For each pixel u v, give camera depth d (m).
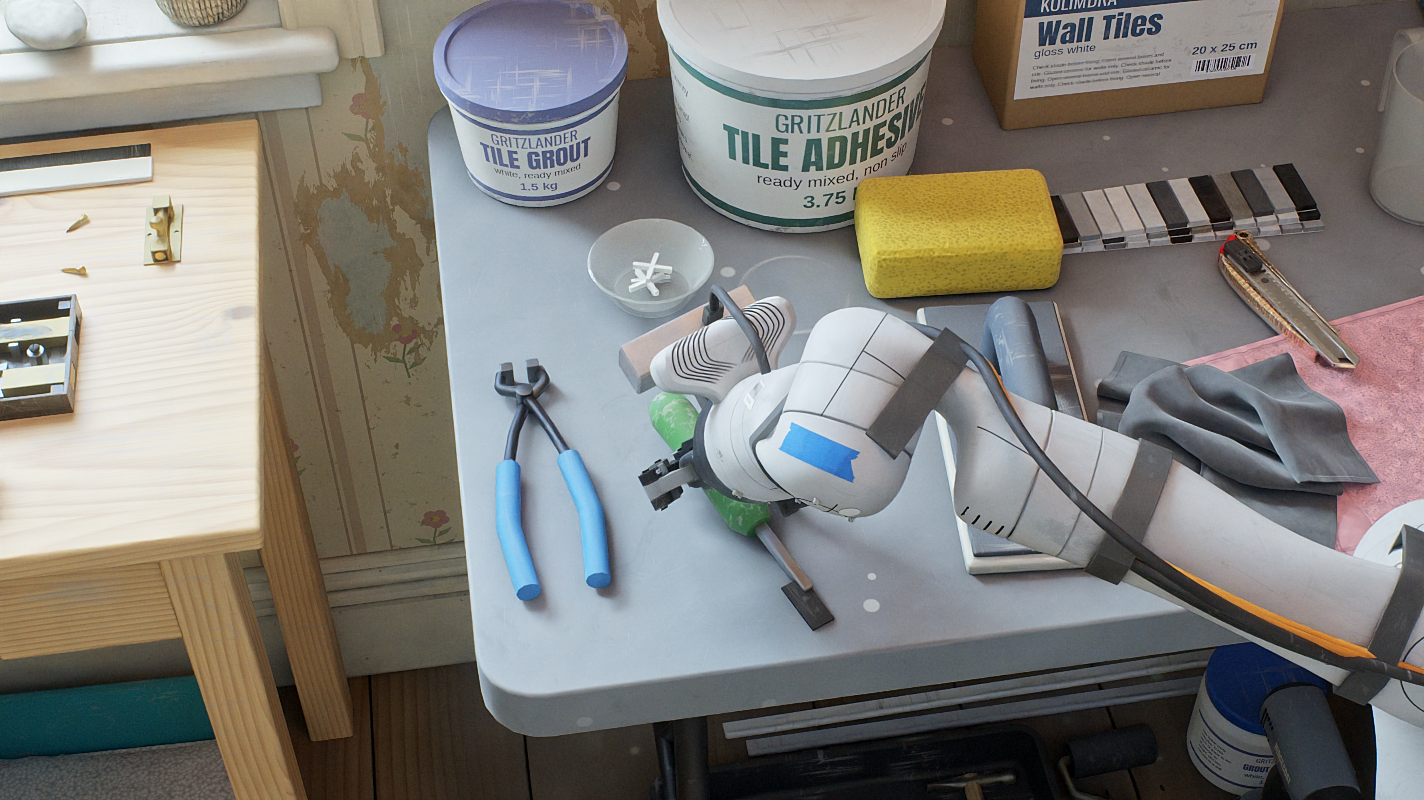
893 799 2.087
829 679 1.278
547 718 1.261
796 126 1.449
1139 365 1.431
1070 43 1.562
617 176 1.582
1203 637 1.310
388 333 1.872
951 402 1.015
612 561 1.316
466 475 1.368
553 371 1.435
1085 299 1.482
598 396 1.418
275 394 1.796
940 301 1.482
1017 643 1.282
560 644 1.270
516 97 1.484
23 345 1.446
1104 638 1.293
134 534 1.335
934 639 1.270
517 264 1.513
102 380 1.433
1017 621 1.280
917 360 1.004
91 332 1.467
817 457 0.995
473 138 1.519
